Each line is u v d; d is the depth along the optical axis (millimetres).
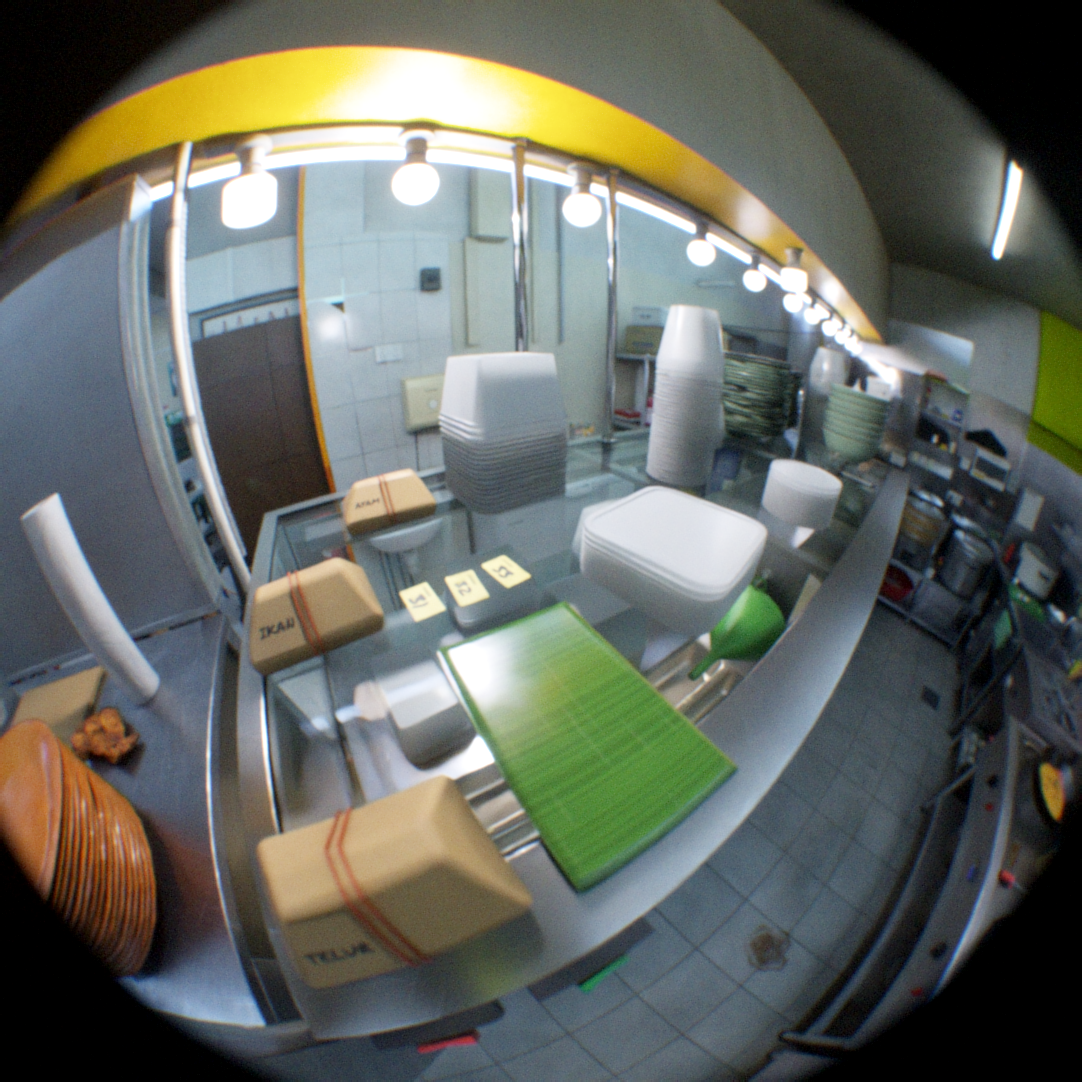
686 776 173
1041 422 711
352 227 1292
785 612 449
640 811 157
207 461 384
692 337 476
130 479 301
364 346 1644
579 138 392
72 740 138
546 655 267
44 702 158
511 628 293
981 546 1346
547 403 473
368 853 102
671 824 148
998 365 975
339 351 1583
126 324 217
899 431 1853
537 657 265
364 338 1624
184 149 130
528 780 178
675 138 350
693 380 503
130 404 267
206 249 1101
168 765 212
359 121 266
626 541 329
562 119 332
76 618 184
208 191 886
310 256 1256
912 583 2066
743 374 776
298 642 250
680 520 363
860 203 850
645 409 2571
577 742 201
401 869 98
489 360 415
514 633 288
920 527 1778
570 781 177
